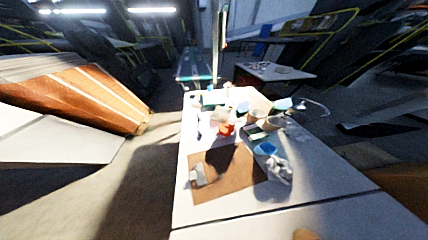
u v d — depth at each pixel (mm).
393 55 1759
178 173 371
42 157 618
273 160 398
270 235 249
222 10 3044
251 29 7205
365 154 764
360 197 302
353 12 1378
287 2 6319
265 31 5167
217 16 630
